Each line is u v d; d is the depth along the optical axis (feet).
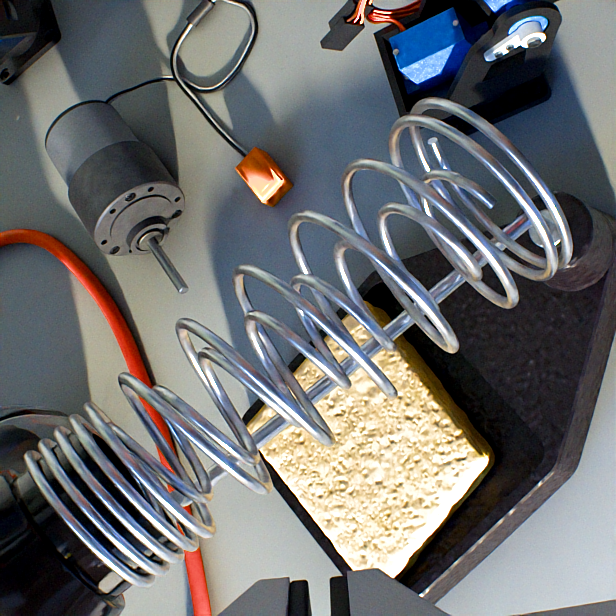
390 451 0.954
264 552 1.086
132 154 1.149
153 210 1.160
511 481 0.937
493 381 0.924
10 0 1.327
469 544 0.912
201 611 1.095
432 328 0.737
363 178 1.090
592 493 0.910
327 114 1.126
